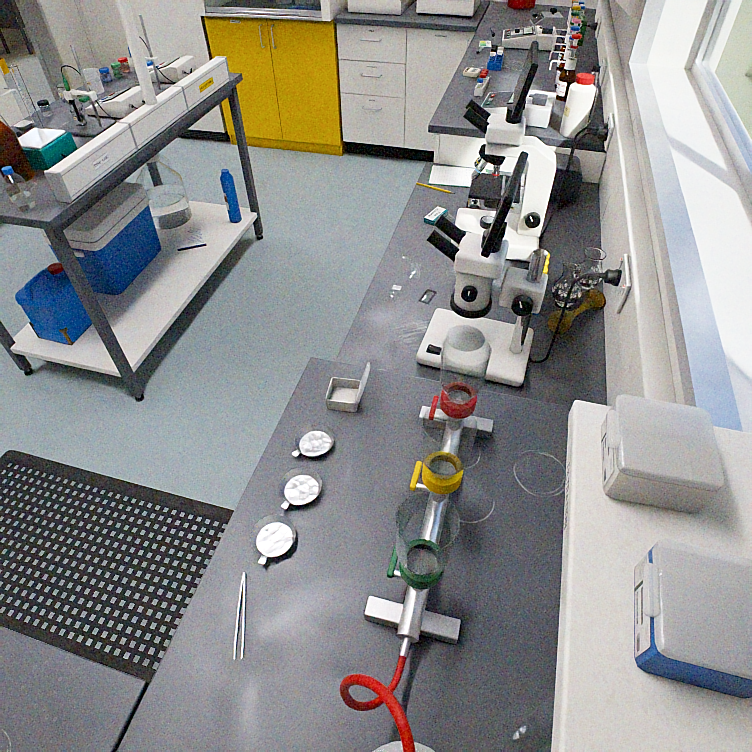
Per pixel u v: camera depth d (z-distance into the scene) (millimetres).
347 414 1050
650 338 917
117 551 1783
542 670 732
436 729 686
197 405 2233
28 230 3203
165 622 1623
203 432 2137
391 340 1410
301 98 3563
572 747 248
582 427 379
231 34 3368
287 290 2756
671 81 1642
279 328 2556
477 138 1997
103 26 4201
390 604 774
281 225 3185
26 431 2145
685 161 1253
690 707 258
